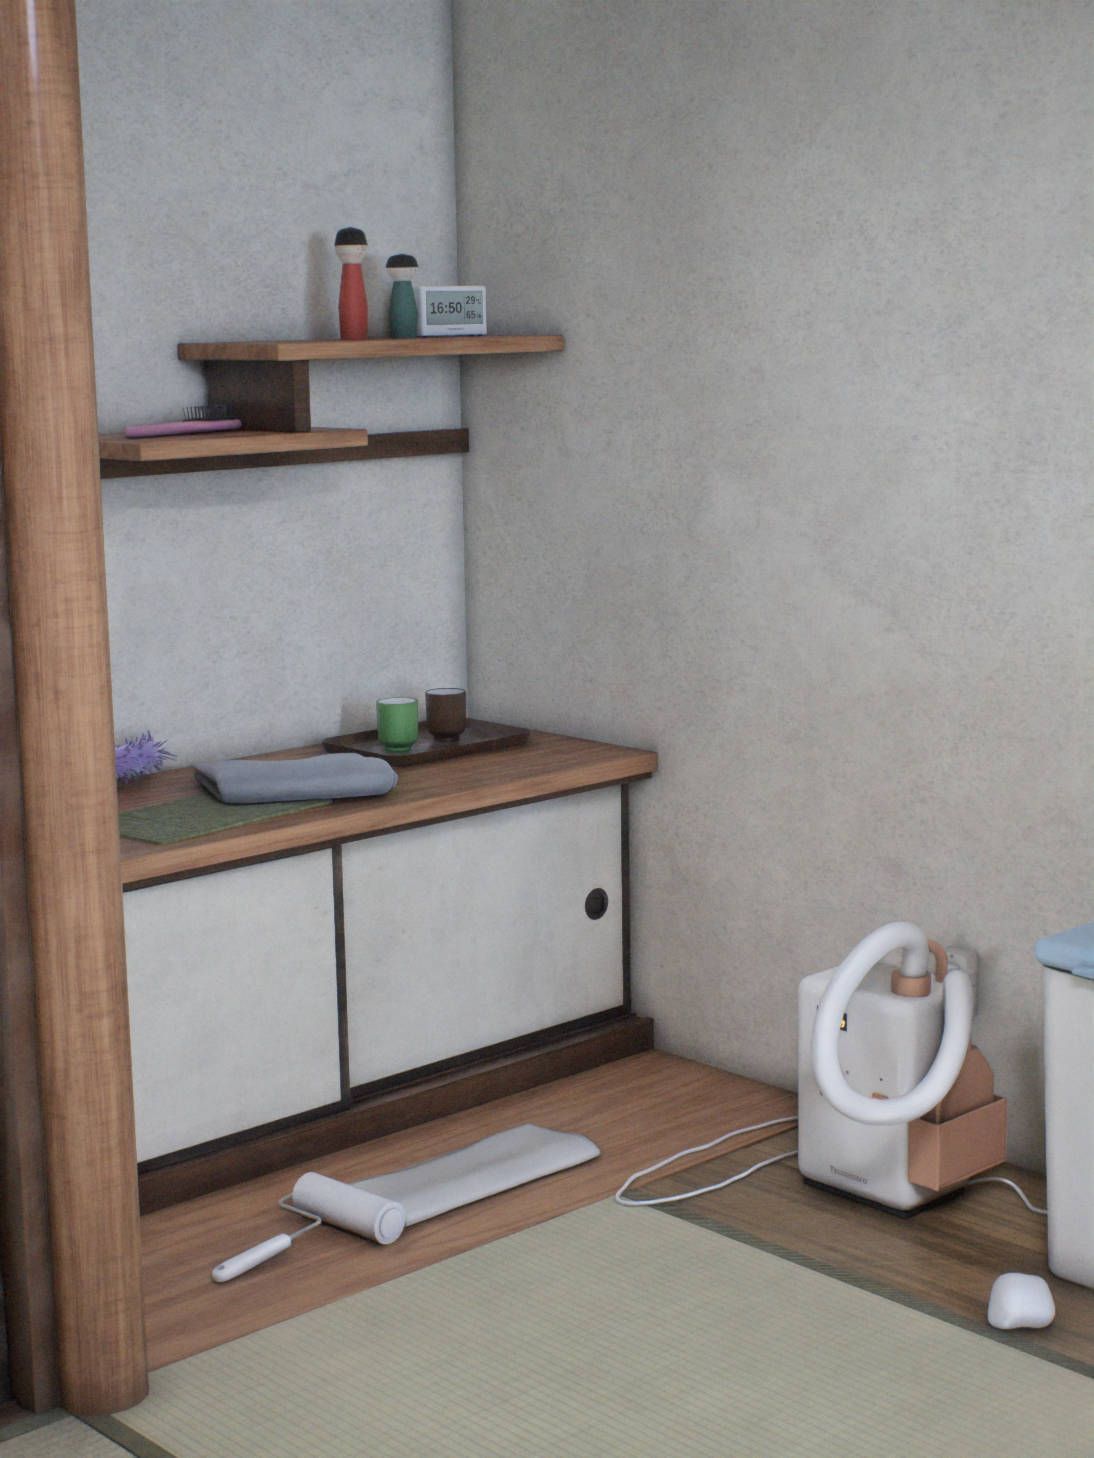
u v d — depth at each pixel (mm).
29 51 2252
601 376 3604
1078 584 3001
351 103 3632
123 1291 2510
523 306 3715
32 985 2453
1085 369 2947
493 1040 3553
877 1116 2836
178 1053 3108
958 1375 2579
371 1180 3133
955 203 3061
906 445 3178
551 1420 2492
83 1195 2473
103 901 2429
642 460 3563
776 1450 2418
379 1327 2726
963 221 3055
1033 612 3060
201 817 3198
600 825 3654
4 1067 2466
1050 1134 2809
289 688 3695
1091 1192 2775
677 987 3670
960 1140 2986
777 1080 3534
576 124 3568
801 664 3378
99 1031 2447
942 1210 3057
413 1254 2934
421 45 3712
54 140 2277
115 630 3458
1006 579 3085
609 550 3646
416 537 3835
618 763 3569
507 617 3851
